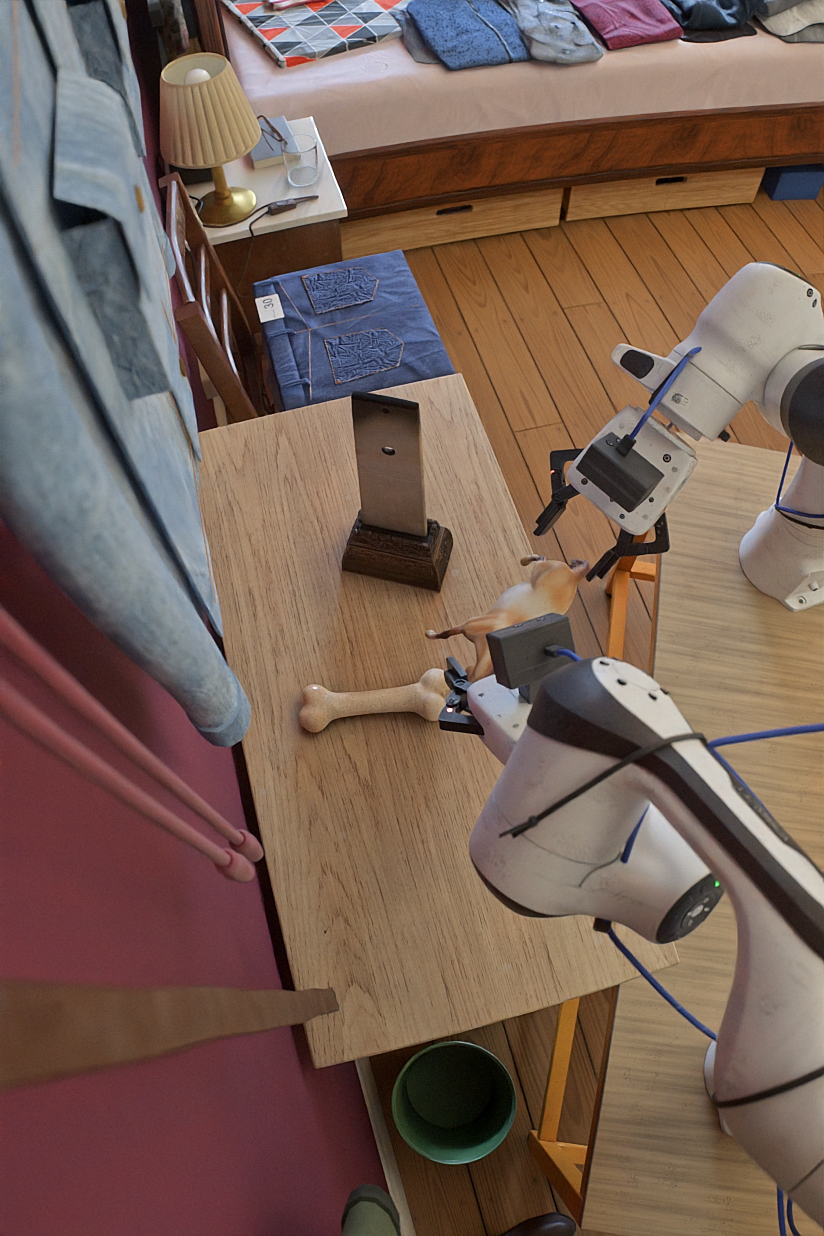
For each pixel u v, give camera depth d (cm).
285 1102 70.9
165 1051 25.2
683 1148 91.4
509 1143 141.6
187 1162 40.7
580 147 212.9
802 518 109.3
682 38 196.6
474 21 192.5
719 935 103.0
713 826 42.2
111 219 32.7
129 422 43.0
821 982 36.7
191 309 113.6
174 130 139.7
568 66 192.9
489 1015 84.9
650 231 248.4
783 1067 36.0
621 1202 88.9
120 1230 30.0
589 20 194.9
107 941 40.5
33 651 25.3
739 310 68.2
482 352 225.1
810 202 257.2
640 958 87.0
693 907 50.9
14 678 37.8
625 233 247.9
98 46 45.3
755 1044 37.4
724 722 116.0
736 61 198.8
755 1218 87.1
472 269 240.5
